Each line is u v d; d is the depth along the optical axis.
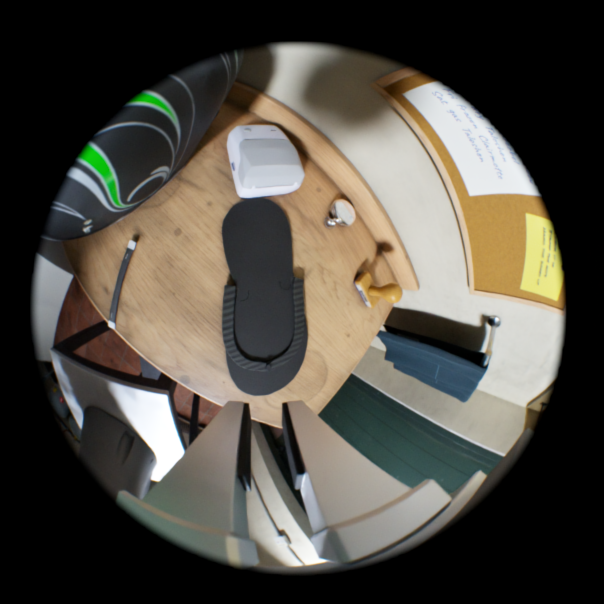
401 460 0.455
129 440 0.133
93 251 0.082
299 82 0.062
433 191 0.129
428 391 0.522
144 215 0.116
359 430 0.745
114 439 0.092
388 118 0.077
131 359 0.743
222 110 0.106
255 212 0.173
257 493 0.572
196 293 0.166
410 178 0.139
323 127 0.138
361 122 0.103
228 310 0.176
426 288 0.287
